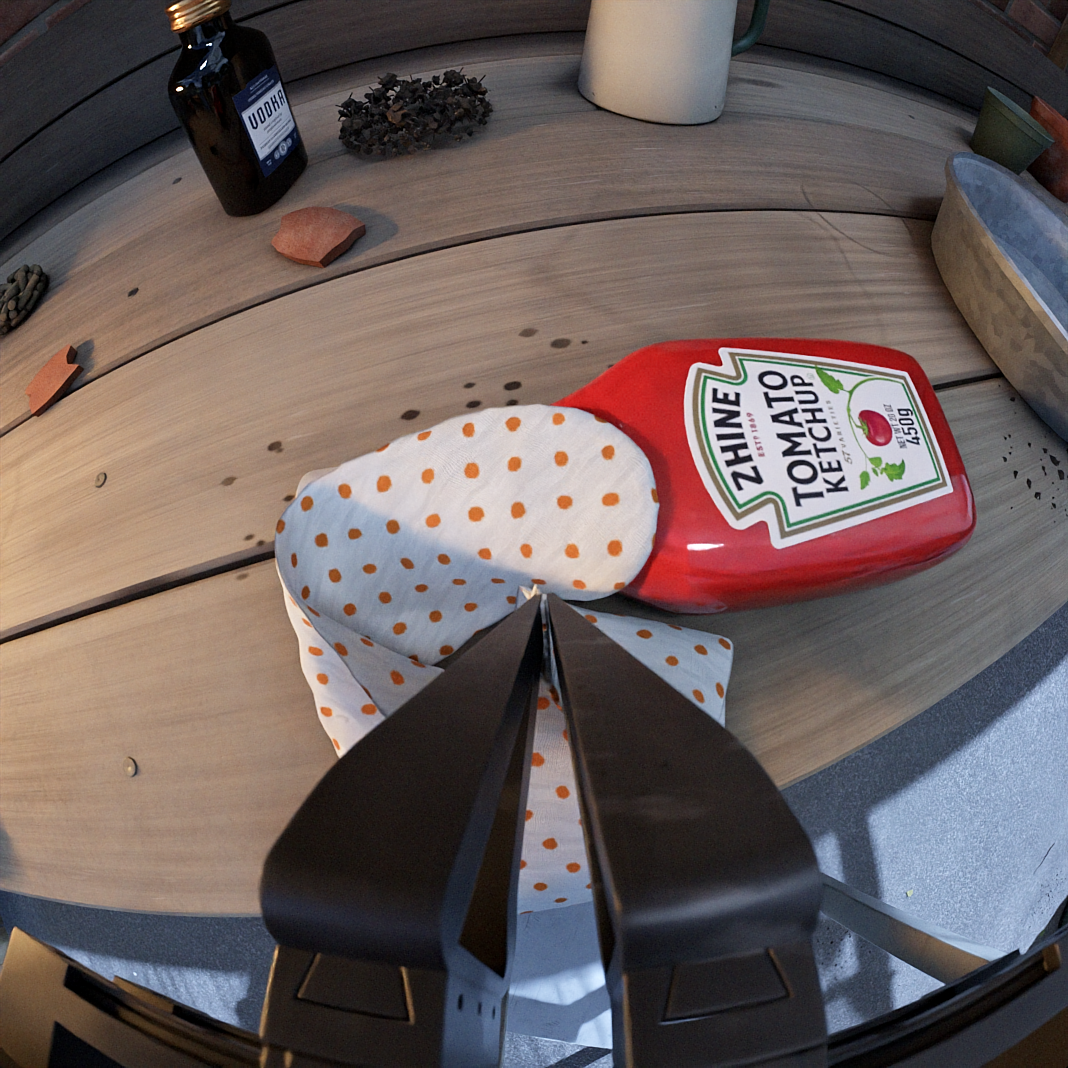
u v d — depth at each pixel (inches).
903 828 33.40
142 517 6.82
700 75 8.64
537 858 5.14
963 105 14.48
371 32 10.95
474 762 2.27
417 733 2.50
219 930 31.00
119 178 10.68
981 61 11.17
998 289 6.69
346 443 7.14
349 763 2.25
